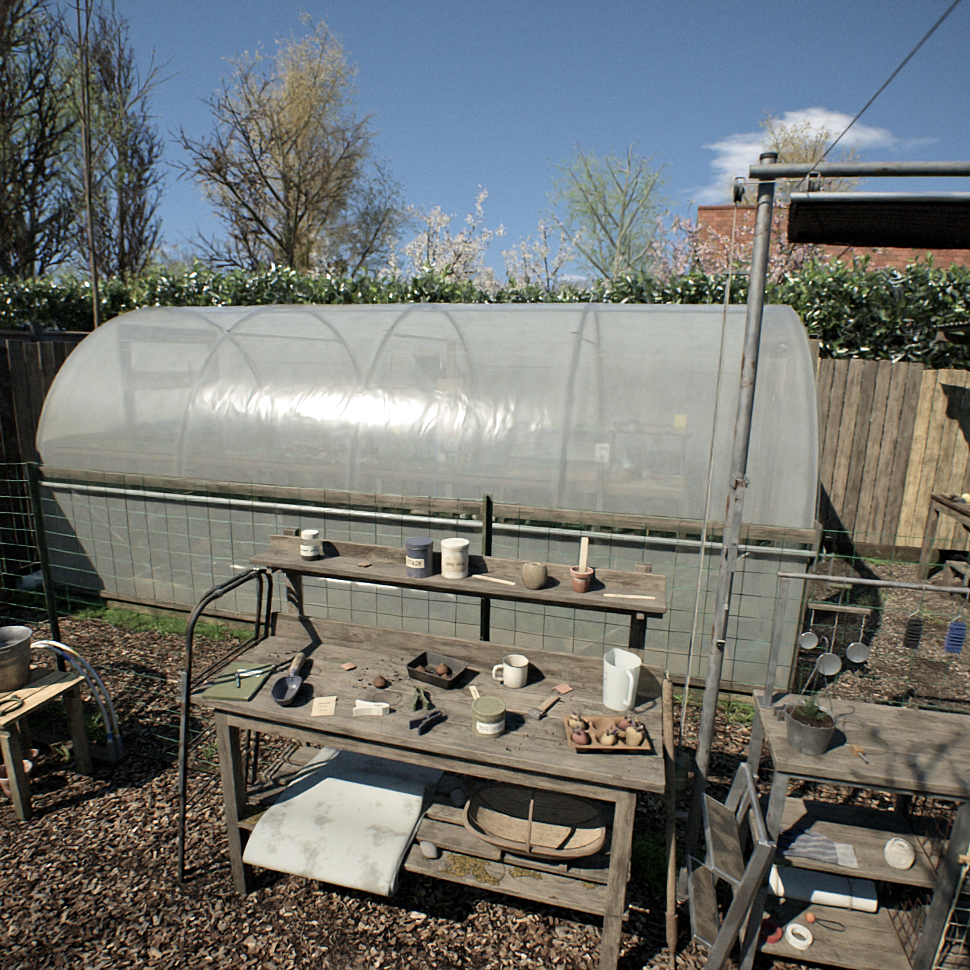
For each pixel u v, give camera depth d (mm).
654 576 1825
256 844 1841
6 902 1883
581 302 6523
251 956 1766
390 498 3479
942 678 3483
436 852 1799
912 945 1654
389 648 2118
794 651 3102
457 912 1942
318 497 3598
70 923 1832
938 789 1408
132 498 3964
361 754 2281
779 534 2968
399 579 1909
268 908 1946
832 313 5882
